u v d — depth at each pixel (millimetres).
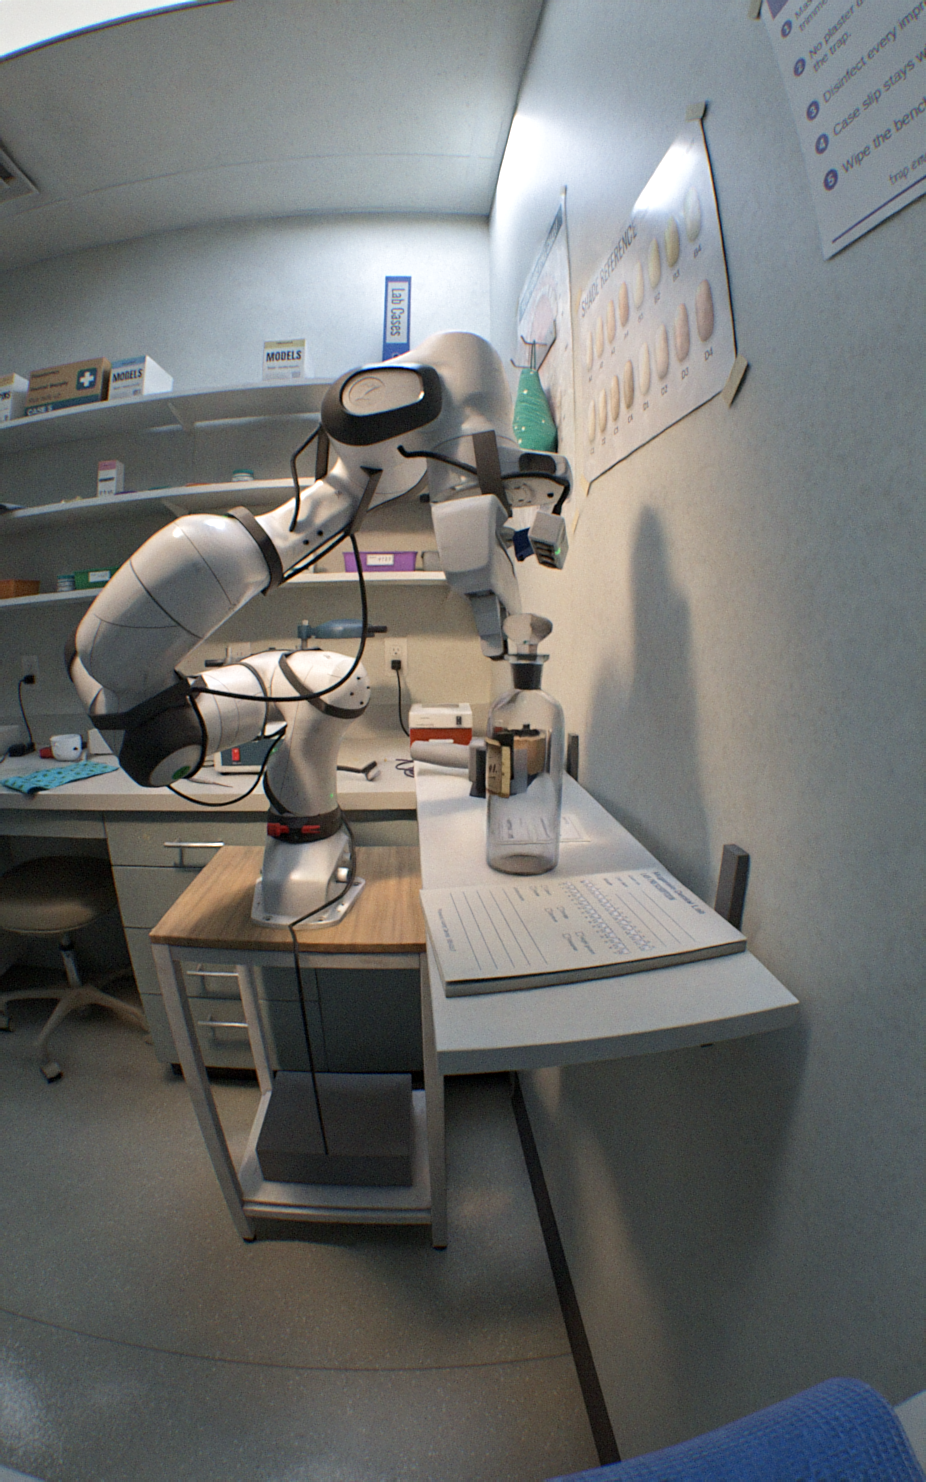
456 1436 569
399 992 1373
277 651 932
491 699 1816
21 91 639
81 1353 602
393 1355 727
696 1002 340
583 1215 787
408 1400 636
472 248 1544
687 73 320
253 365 1568
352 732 1805
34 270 1381
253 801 1230
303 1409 599
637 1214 577
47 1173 1009
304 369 1385
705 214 370
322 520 604
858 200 210
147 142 979
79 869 1583
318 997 1367
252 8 609
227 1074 1463
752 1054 395
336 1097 1137
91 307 1451
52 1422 444
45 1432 419
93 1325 669
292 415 1615
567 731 958
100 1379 562
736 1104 407
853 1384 127
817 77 190
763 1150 358
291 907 858
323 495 606
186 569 487
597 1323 657
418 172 1294
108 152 972
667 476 538
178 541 486
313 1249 957
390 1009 1381
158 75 747
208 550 496
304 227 1476
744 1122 391
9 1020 1479
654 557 588
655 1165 547
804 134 226
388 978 1363
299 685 845
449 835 648
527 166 957
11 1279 703
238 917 869
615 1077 699
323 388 1418
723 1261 376
